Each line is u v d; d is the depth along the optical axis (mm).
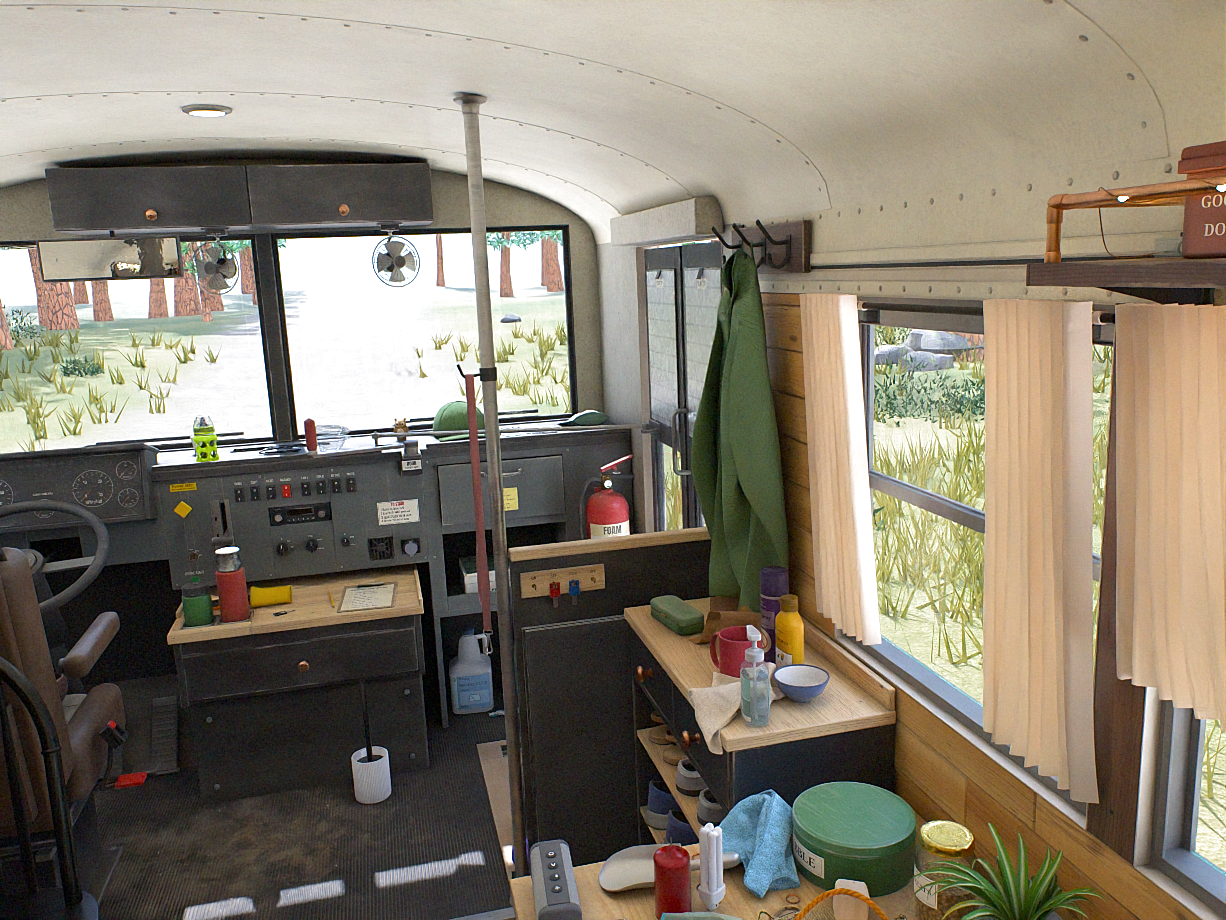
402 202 3102
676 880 1374
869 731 1684
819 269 1833
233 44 1678
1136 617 1071
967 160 1345
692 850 1569
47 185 2846
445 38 1585
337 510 3118
